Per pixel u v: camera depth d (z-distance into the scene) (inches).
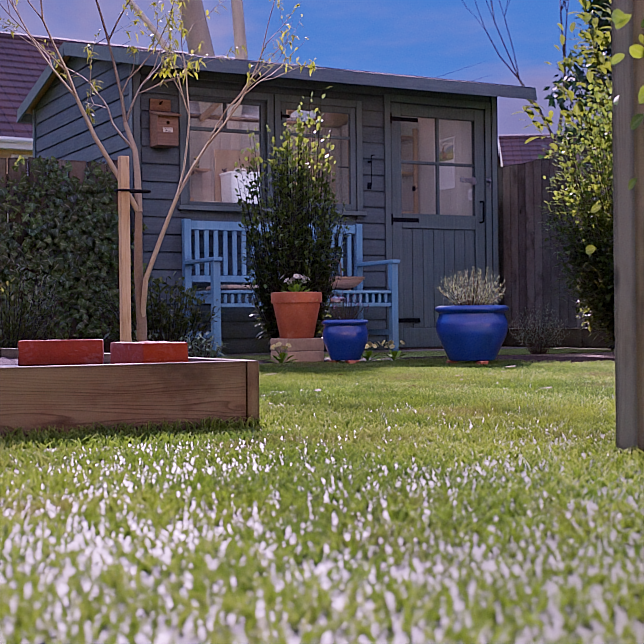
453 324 235.92
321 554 46.83
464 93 369.34
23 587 40.33
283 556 46.11
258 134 356.70
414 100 378.98
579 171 299.96
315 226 280.31
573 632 34.76
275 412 112.02
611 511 56.41
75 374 97.61
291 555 44.48
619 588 39.40
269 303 279.31
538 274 386.80
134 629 34.78
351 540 47.63
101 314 317.47
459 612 35.94
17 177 307.55
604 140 295.46
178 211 343.76
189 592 38.27
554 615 36.78
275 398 137.50
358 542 47.90
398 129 376.77
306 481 63.90
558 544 47.14
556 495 61.24
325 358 286.95
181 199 343.67
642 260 78.20
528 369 199.14
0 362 149.61
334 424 101.56
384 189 374.53
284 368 222.93
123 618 35.70
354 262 366.73
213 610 37.93
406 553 46.83
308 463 76.18
